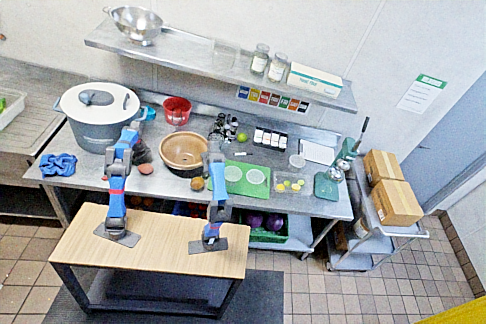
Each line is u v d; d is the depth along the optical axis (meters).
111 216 1.244
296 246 2.320
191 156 1.759
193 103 1.983
